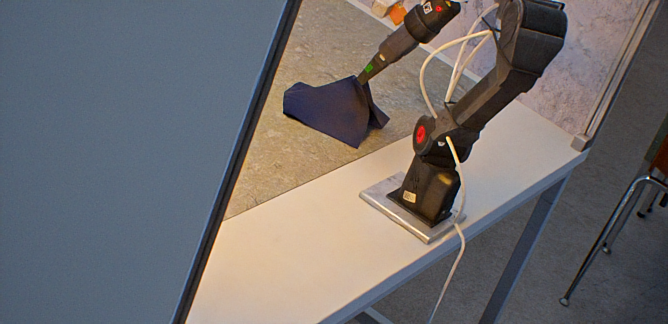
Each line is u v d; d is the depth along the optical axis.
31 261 1.452
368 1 2.872
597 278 4.093
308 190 2.080
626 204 3.848
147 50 1.296
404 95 2.536
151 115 1.313
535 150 2.559
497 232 4.098
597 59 2.632
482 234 4.049
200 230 1.315
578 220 4.396
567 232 4.287
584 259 4.170
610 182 4.770
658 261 4.365
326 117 2.287
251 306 1.754
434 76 2.675
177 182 1.316
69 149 1.382
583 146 2.628
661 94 5.824
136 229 1.359
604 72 2.631
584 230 4.348
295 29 2.606
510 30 1.872
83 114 1.360
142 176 1.338
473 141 2.066
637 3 2.562
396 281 1.999
